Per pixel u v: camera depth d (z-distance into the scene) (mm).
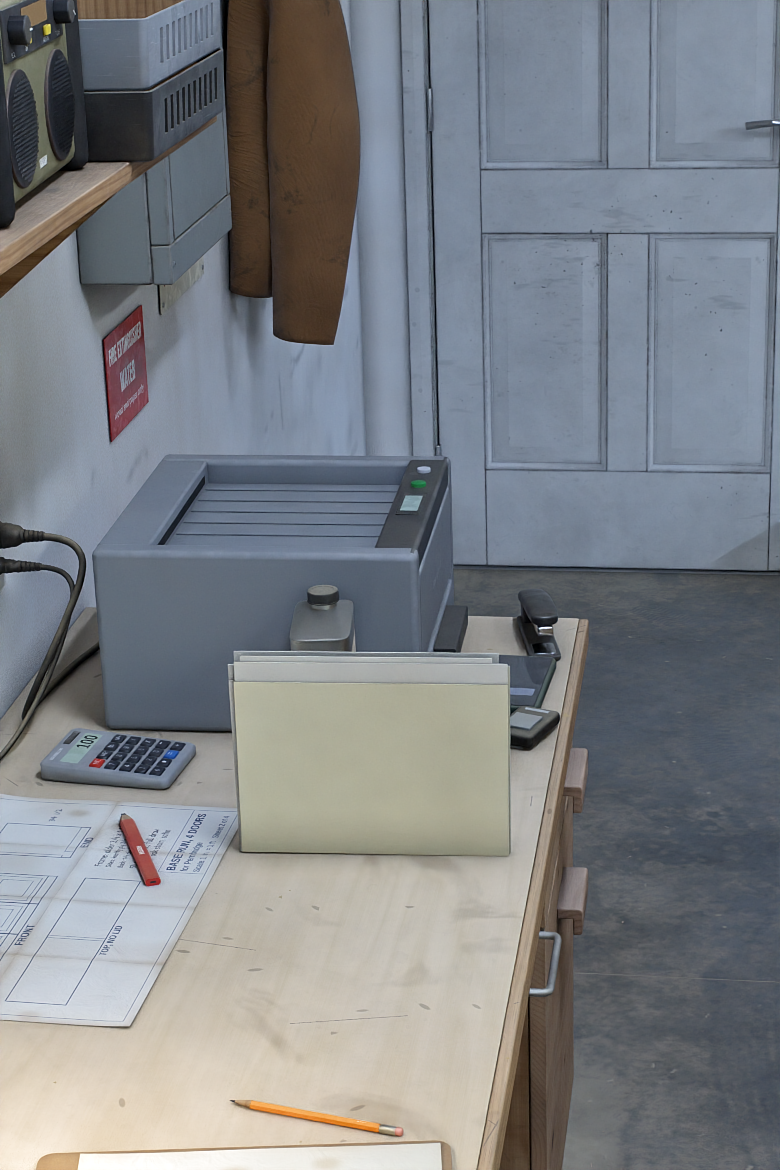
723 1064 3226
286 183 3598
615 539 5151
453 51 4826
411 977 2002
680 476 5078
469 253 4972
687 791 4073
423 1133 1774
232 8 3589
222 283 3665
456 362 5062
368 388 5110
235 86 3612
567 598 5022
